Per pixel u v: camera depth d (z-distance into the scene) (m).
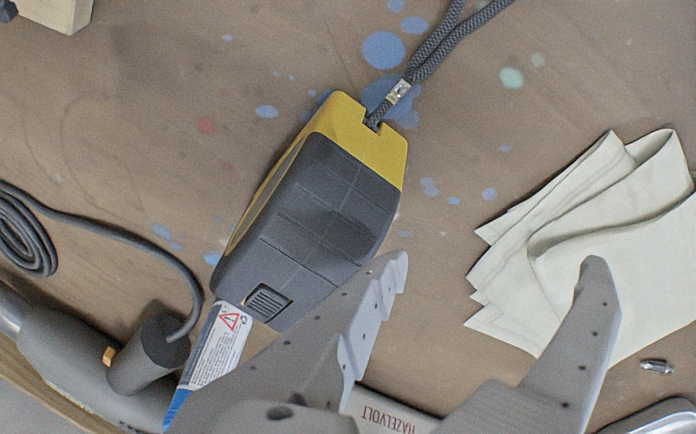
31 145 0.208
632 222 0.153
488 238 0.190
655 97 0.132
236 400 0.074
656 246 0.152
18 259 0.281
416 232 0.199
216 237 0.226
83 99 0.181
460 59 0.143
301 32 0.147
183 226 0.225
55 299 0.330
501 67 0.142
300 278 0.132
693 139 0.137
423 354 0.262
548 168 0.164
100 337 0.326
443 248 0.202
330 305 0.104
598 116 0.144
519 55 0.138
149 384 0.320
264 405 0.063
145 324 0.255
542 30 0.130
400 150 0.158
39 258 0.268
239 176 0.196
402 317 0.241
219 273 0.141
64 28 0.138
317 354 0.089
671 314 0.173
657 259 0.156
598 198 0.156
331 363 0.090
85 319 0.337
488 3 0.128
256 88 0.165
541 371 0.072
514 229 0.181
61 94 0.180
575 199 0.165
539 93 0.145
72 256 0.273
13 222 0.244
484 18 0.129
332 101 0.151
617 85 0.134
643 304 0.177
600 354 0.071
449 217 0.190
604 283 0.089
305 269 0.131
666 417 0.252
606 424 0.305
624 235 0.151
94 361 0.302
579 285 0.090
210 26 0.150
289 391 0.078
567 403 0.064
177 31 0.153
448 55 0.143
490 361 0.257
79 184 0.221
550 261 0.169
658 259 0.156
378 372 0.286
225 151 0.188
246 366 0.088
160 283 0.266
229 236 0.223
